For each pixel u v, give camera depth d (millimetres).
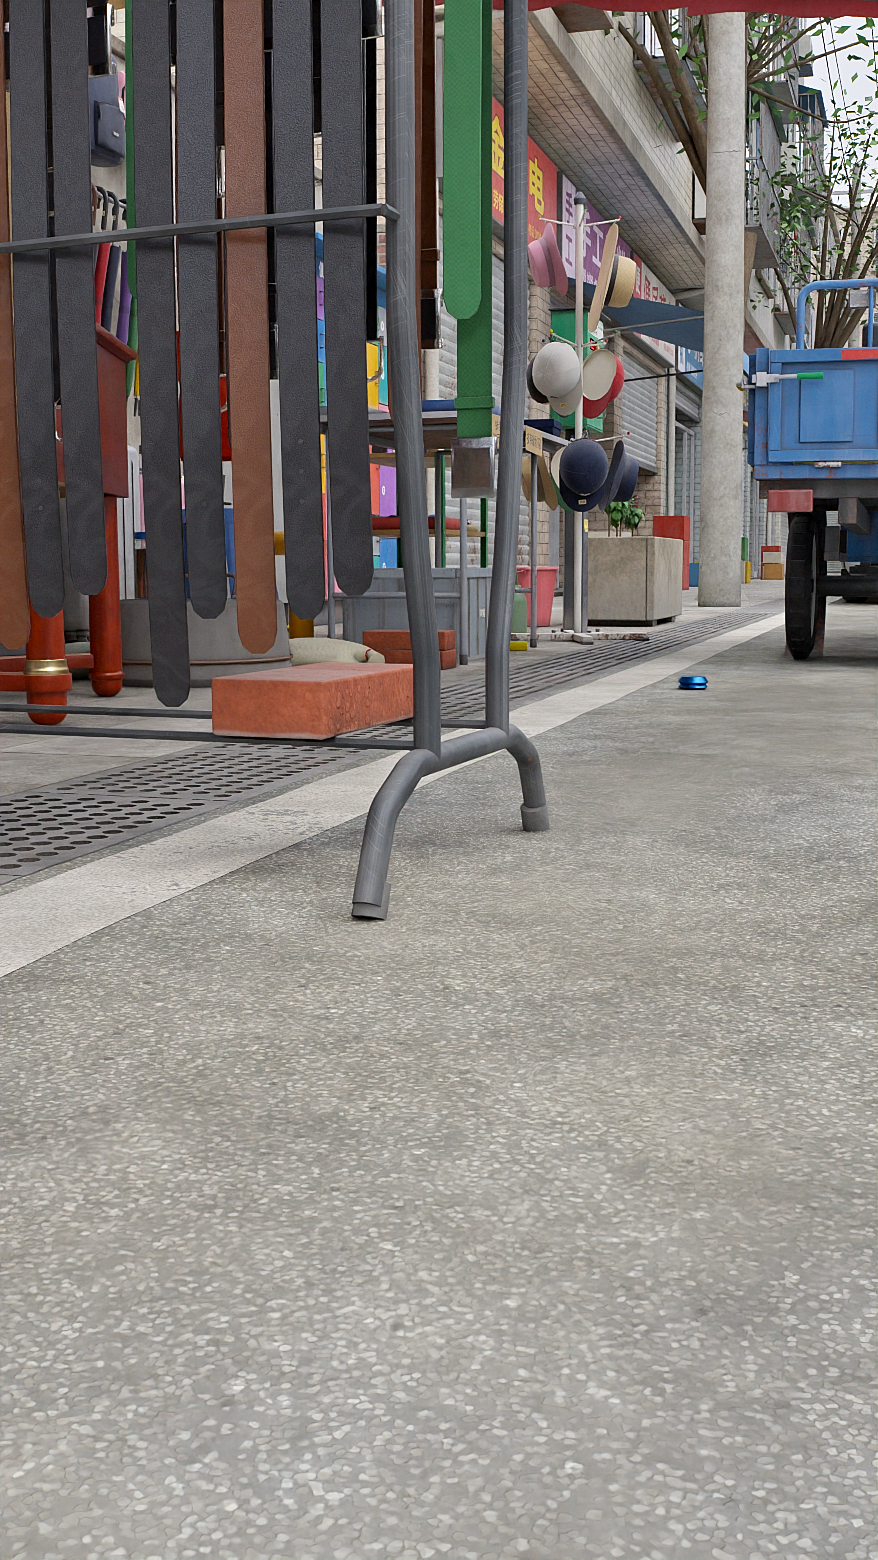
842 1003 1001
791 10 4621
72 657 3348
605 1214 676
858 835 1625
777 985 1046
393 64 1213
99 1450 492
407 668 1530
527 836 1627
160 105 1289
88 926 1221
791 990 1033
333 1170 727
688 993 1028
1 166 1355
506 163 1495
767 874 1422
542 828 1651
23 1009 993
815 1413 512
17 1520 454
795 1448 492
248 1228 663
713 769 2155
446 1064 883
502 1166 732
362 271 1247
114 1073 867
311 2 1230
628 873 1430
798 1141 761
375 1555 439
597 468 5510
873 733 2612
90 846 1578
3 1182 711
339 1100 823
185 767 2199
